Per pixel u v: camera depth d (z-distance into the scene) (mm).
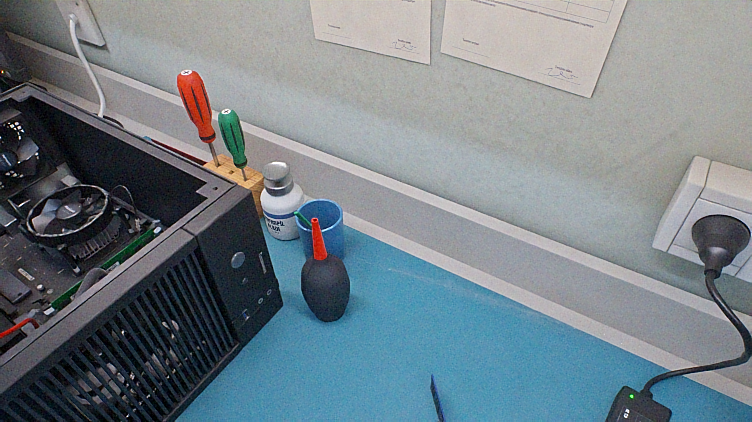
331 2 520
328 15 533
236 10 608
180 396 501
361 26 518
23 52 975
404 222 648
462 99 508
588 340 548
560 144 478
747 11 337
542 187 521
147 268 397
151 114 845
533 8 412
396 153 610
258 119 724
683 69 380
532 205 544
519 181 533
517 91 468
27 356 343
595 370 523
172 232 425
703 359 516
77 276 598
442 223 609
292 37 585
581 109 445
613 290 525
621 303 530
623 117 428
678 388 506
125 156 583
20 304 574
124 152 578
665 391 504
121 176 633
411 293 601
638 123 425
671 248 437
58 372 384
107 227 612
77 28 823
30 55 966
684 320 499
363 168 651
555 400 501
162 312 428
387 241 666
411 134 577
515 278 598
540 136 485
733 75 365
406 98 547
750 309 476
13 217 650
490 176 551
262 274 529
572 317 572
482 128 517
